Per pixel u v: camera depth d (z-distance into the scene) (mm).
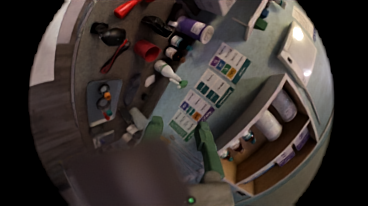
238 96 542
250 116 393
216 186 60
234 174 500
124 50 373
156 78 744
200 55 597
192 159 763
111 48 315
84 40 190
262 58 429
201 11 516
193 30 436
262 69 444
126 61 430
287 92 323
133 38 366
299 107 267
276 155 311
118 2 181
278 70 391
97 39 234
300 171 263
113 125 665
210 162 99
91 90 348
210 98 616
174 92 724
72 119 973
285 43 275
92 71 303
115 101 534
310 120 184
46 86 361
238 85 531
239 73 511
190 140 737
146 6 276
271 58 399
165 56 641
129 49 394
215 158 104
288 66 322
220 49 530
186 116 710
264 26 282
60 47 360
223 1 302
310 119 184
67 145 966
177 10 349
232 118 579
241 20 422
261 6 217
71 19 273
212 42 546
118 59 384
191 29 439
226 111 589
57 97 590
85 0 240
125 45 347
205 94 625
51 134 550
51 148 524
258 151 489
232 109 571
